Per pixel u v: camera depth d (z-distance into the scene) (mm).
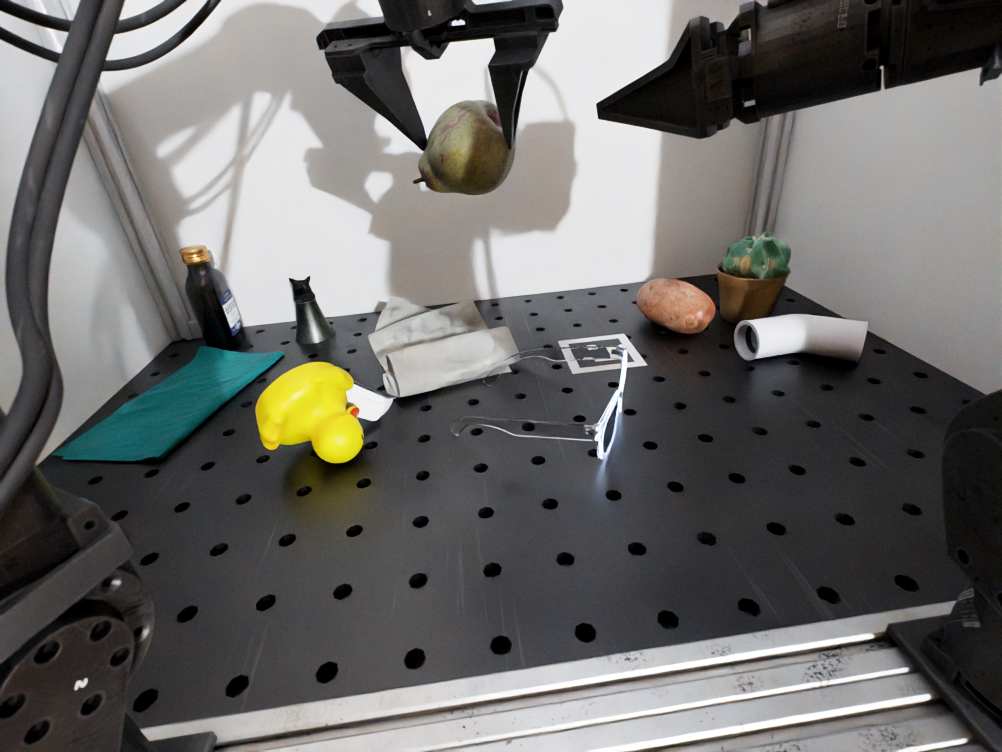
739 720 223
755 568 325
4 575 144
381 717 238
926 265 514
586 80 659
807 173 669
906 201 528
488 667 282
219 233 699
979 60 239
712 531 354
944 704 227
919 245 520
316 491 423
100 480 467
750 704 228
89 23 168
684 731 221
